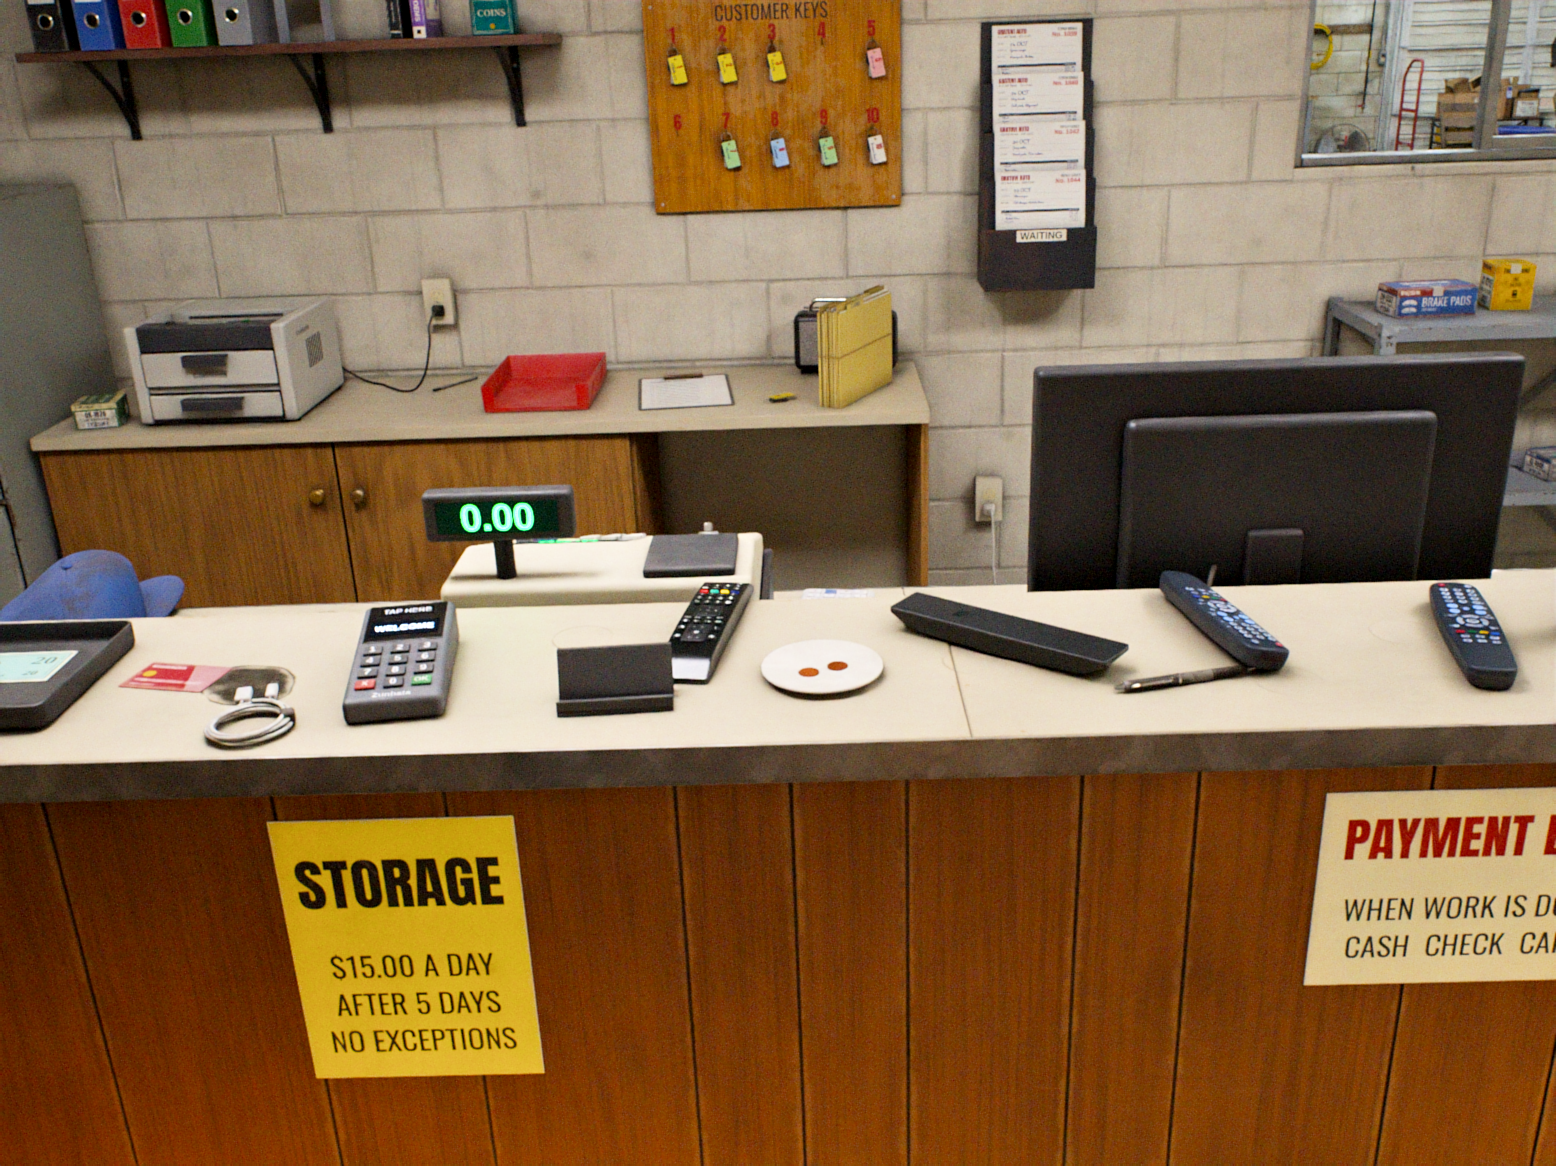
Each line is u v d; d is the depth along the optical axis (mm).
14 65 3454
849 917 1261
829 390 3259
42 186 3496
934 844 1233
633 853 1238
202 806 1224
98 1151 1366
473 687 1267
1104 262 3610
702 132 3483
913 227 3581
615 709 1208
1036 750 1148
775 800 1218
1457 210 3557
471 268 3626
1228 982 1284
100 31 3161
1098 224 3575
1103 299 3645
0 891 1257
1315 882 1245
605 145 3514
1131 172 3527
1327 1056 1314
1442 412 1458
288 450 3283
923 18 3402
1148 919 1260
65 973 1289
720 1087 1332
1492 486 1487
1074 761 1151
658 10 3381
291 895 1255
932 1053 1316
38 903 1262
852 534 3868
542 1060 1321
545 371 3635
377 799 1220
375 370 3727
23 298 3304
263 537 3363
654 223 3582
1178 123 3484
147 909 1263
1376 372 1443
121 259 3624
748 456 3788
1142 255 3603
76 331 3539
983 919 1261
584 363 3627
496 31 3253
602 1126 1350
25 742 1196
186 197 3565
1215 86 3452
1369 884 1243
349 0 3394
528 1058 1319
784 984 1288
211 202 3569
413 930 1268
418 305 3662
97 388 3635
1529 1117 1339
